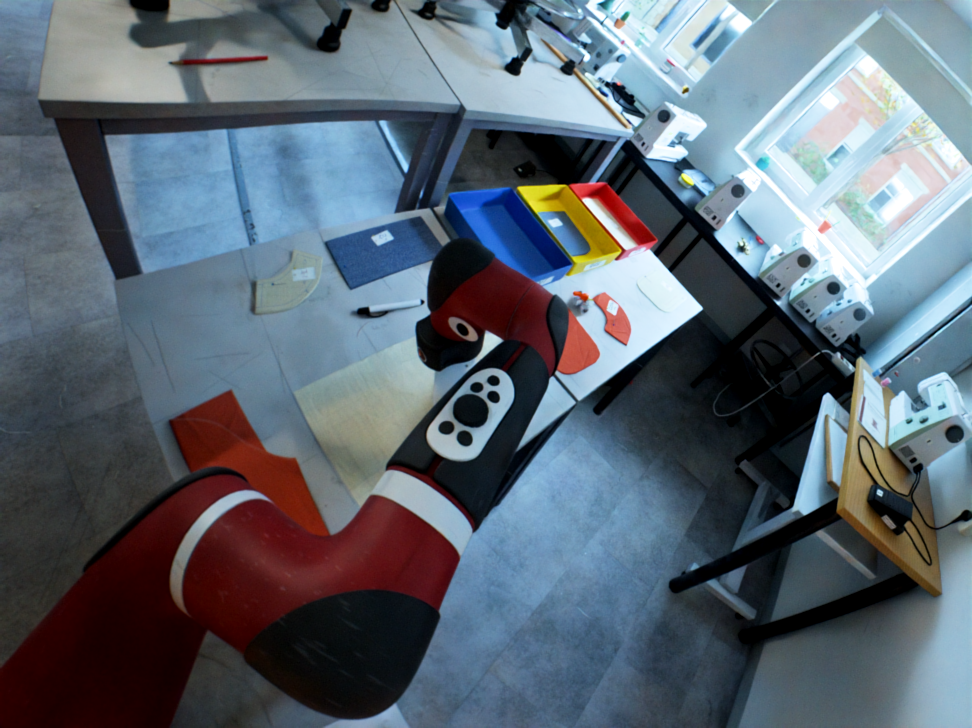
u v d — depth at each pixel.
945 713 0.663
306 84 0.312
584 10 2.313
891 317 2.539
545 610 0.950
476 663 0.678
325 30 0.335
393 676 0.114
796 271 1.996
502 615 0.840
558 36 1.063
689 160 2.511
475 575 0.861
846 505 0.976
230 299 0.260
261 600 0.074
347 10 0.342
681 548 1.506
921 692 0.763
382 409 0.442
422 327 0.414
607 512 1.376
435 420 0.254
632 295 1.164
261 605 0.072
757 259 2.204
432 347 0.410
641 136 1.911
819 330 2.191
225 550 0.071
